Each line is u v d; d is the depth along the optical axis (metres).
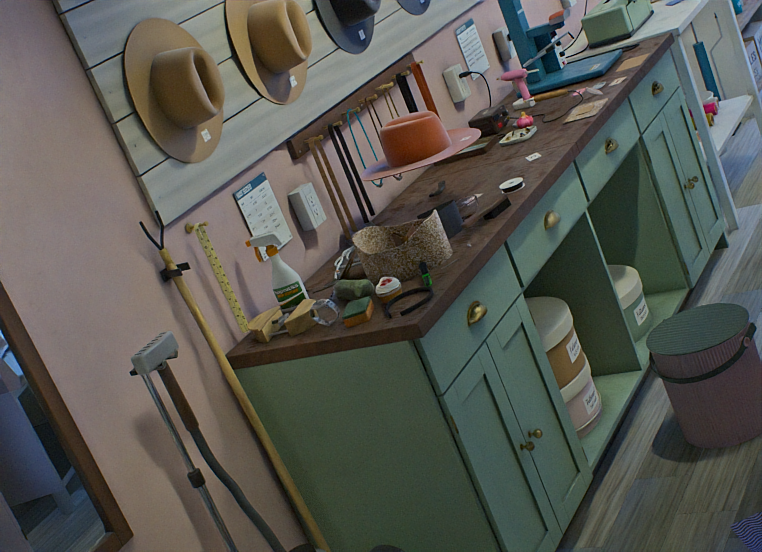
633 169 4.472
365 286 3.200
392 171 3.618
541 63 4.793
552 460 3.447
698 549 3.275
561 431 3.522
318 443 3.238
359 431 3.155
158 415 3.030
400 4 4.284
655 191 4.490
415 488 3.159
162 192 3.141
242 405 3.215
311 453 3.266
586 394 3.868
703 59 6.375
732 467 3.571
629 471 3.772
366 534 3.313
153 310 3.075
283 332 3.209
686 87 5.039
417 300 3.065
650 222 4.537
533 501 3.316
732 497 3.433
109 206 3.009
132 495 2.917
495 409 3.227
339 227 3.803
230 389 3.265
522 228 3.510
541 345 3.489
